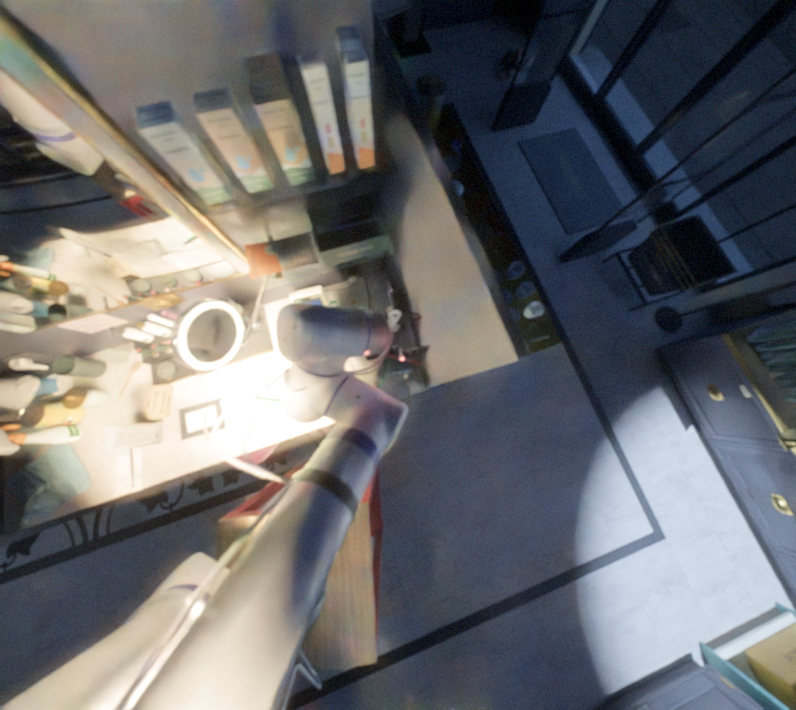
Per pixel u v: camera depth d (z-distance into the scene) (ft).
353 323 1.425
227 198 1.256
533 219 6.631
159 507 4.851
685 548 5.020
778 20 4.370
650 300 6.224
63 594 4.496
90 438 2.756
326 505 0.992
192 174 1.099
